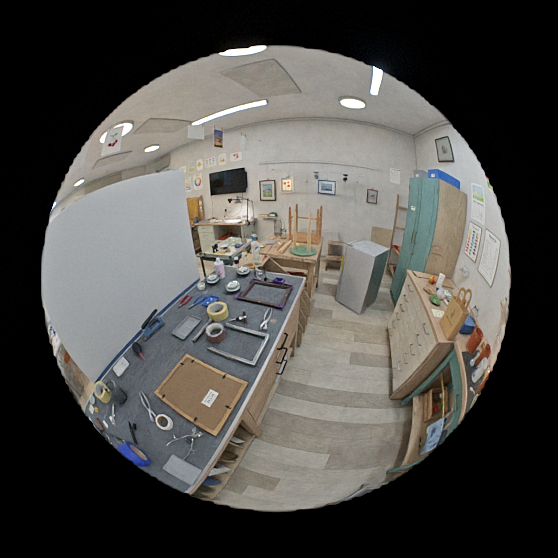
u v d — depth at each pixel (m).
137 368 0.604
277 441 0.949
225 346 0.797
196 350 0.763
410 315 1.270
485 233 0.577
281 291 1.185
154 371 0.616
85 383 0.799
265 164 3.056
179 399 0.512
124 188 0.653
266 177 3.199
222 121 2.245
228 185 3.425
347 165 2.573
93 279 0.576
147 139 1.874
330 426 1.032
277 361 1.040
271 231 3.781
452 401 0.576
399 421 0.874
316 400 1.279
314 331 2.027
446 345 0.682
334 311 2.311
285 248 2.058
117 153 1.669
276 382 1.325
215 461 0.316
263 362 0.722
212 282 1.236
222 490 0.411
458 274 1.153
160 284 1.120
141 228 0.876
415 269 1.651
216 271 1.314
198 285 1.232
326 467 0.671
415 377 0.897
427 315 0.941
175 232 1.181
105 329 0.657
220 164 3.304
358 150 2.334
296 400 1.297
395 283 2.338
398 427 0.820
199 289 1.203
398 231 2.807
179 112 1.358
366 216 2.935
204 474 0.240
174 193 1.065
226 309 0.967
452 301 0.708
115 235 0.692
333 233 3.259
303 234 2.480
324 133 2.366
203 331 0.874
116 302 0.754
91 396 0.296
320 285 2.863
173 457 0.266
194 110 1.467
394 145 1.971
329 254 3.439
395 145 1.962
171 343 0.783
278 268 1.950
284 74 0.788
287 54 0.346
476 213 0.680
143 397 0.477
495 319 0.372
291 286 1.206
